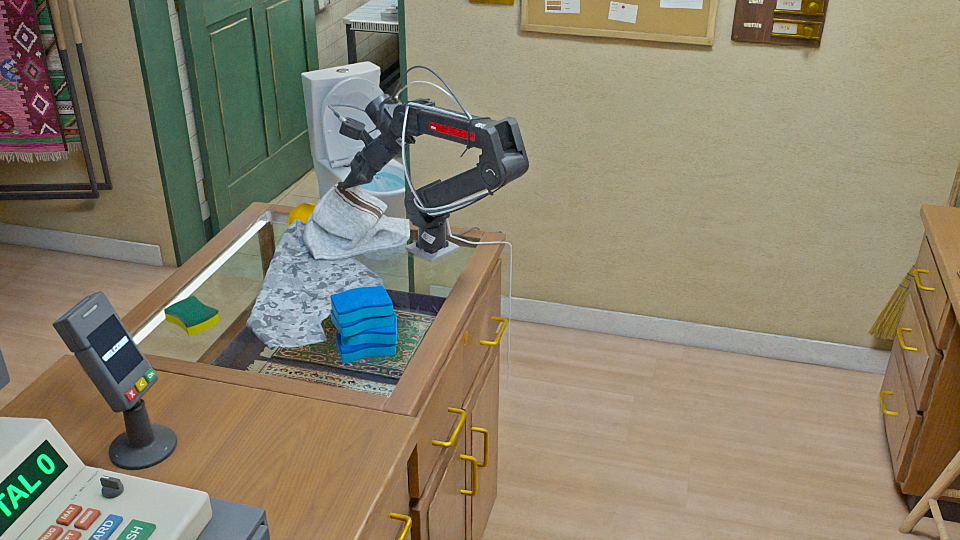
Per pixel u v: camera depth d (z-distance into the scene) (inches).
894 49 102.22
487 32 113.94
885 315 115.78
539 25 111.01
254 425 57.40
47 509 42.21
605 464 105.98
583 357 125.01
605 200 120.77
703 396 117.44
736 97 109.60
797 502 100.58
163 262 146.76
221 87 146.88
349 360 63.46
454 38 115.47
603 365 123.38
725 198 116.17
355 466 54.13
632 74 111.63
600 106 114.70
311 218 78.13
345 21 179.11
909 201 110.06
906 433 96.13
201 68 140.47
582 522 97.85
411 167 126.16
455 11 113.72
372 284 72.92
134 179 140.13
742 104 109.81
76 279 142.90
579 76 113.54
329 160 147.55
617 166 117.99
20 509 41.08
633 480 103.63
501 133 68.14
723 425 112.30
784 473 104.71
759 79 107.84
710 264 121.20
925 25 100.15
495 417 87.12
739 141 112.11
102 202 144.10
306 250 77.73
